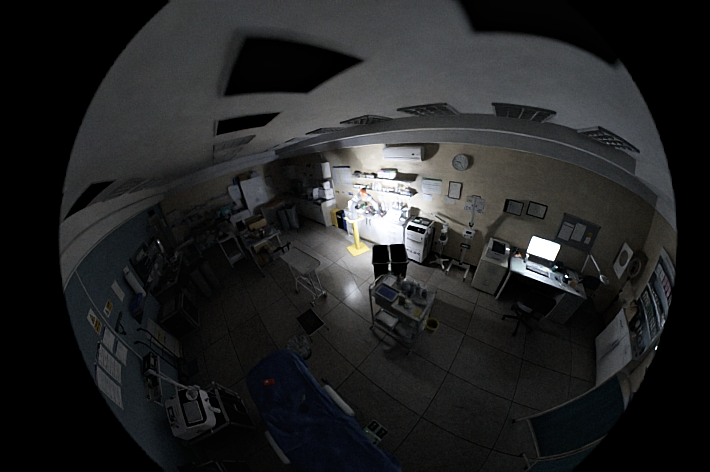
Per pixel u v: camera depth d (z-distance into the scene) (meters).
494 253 2.328
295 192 6.777
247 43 0.244
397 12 0.230
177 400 0.563
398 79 0.803
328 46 0.397
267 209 5.395
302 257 2.559
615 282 0.966
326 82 0.754
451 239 3.332
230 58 0.277
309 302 2.852
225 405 0.908
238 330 2.264
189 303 2.201
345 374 1.766
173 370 1.155
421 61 0.553
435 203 3.234
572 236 1.601
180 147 0.948
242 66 0.360
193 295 2.726
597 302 1.317
